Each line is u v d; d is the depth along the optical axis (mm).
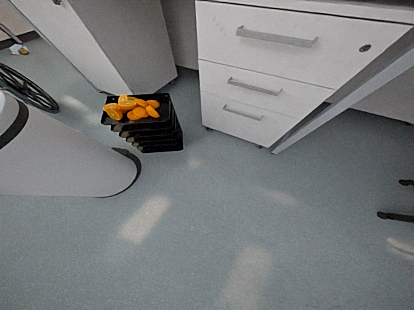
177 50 1257
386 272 645
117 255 690
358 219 762
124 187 829
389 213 739
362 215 772
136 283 635
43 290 627
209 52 498
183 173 914
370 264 661
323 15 309
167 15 1027
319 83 435
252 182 877
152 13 851
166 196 838
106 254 693
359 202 807
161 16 906
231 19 385
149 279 642
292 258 676
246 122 770
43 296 616
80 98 1327
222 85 608
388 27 285
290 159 959
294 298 604
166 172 919
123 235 735
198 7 393
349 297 604
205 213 786
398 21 273
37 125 379
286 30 357
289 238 719
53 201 830
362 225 746
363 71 836
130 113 618
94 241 722
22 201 832
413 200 810
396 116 977
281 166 933
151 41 945
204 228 747
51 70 1593
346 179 880
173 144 961
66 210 803
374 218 763
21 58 1749
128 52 863
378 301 597
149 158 976
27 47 1909
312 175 897
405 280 630
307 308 588
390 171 905
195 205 809
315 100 489
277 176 896
